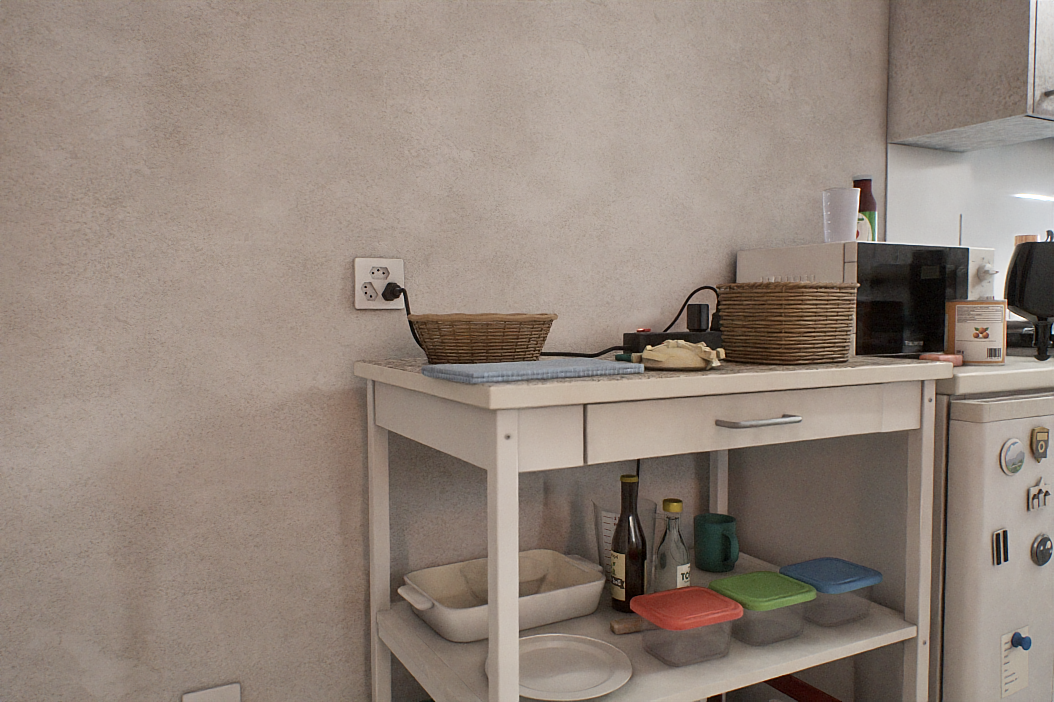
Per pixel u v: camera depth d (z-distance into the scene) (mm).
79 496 1208
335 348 1379
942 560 1313
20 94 1149
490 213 1505
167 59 1236
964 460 1271
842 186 1939
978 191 2174
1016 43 1716
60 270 1183
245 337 1309
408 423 1190
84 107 1187
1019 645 1306
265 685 1350
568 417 963
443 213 1460
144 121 1225
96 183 1199
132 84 1215
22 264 1160
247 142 1297
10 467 1165
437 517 1483
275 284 1328
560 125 1566
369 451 1351
